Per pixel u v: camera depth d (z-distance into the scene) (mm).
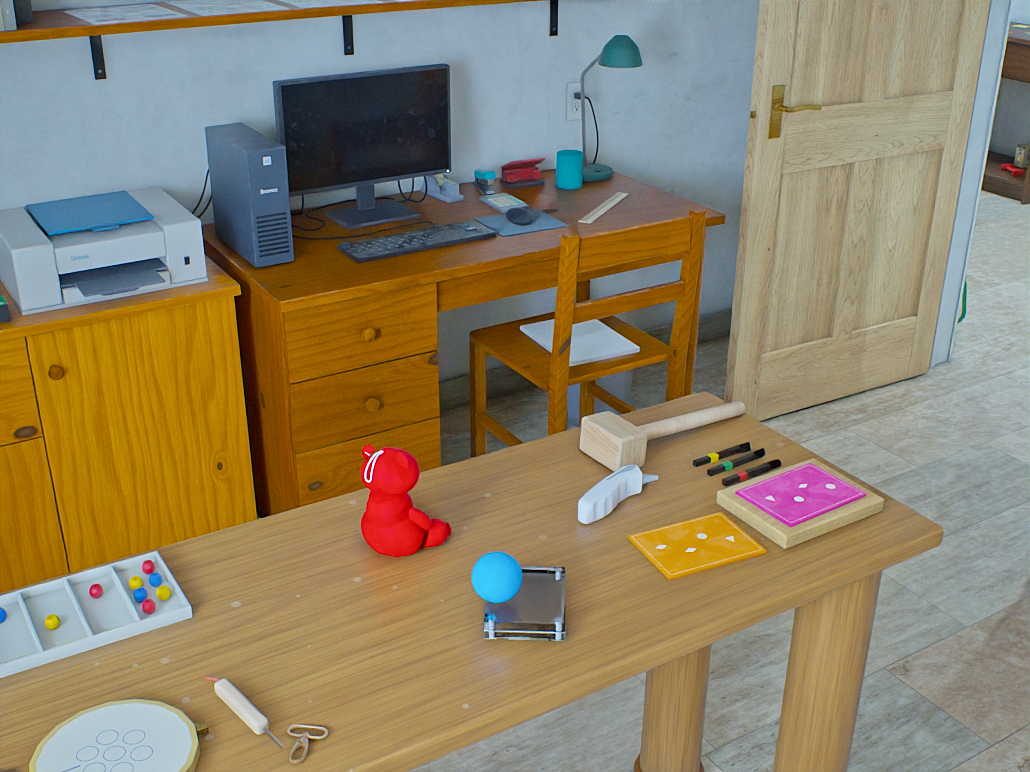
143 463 2795
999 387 4031
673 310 4241
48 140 2886
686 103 3917
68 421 2656
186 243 2704
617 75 3726
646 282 4121
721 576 1601
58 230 2595
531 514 1743
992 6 3638
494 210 3294
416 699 1370
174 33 2952
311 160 3072
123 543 2845
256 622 1500
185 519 2912
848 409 3867
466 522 1721
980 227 5675
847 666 1799
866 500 1743
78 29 2549
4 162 2850
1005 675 2646
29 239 2568
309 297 2684
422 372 2946
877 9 3356
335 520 1723
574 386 3675
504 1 3079
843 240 3659
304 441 2836
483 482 1827
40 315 2566
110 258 2622
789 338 3712
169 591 1533
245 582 1579
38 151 2883
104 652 1441
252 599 1544
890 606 2883
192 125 3064
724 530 1699
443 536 1648
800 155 3420
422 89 3166
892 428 3746
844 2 3302
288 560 1627
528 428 3727
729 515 1744
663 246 2916
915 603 2895
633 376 4087
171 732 1293
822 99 3399
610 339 3203
